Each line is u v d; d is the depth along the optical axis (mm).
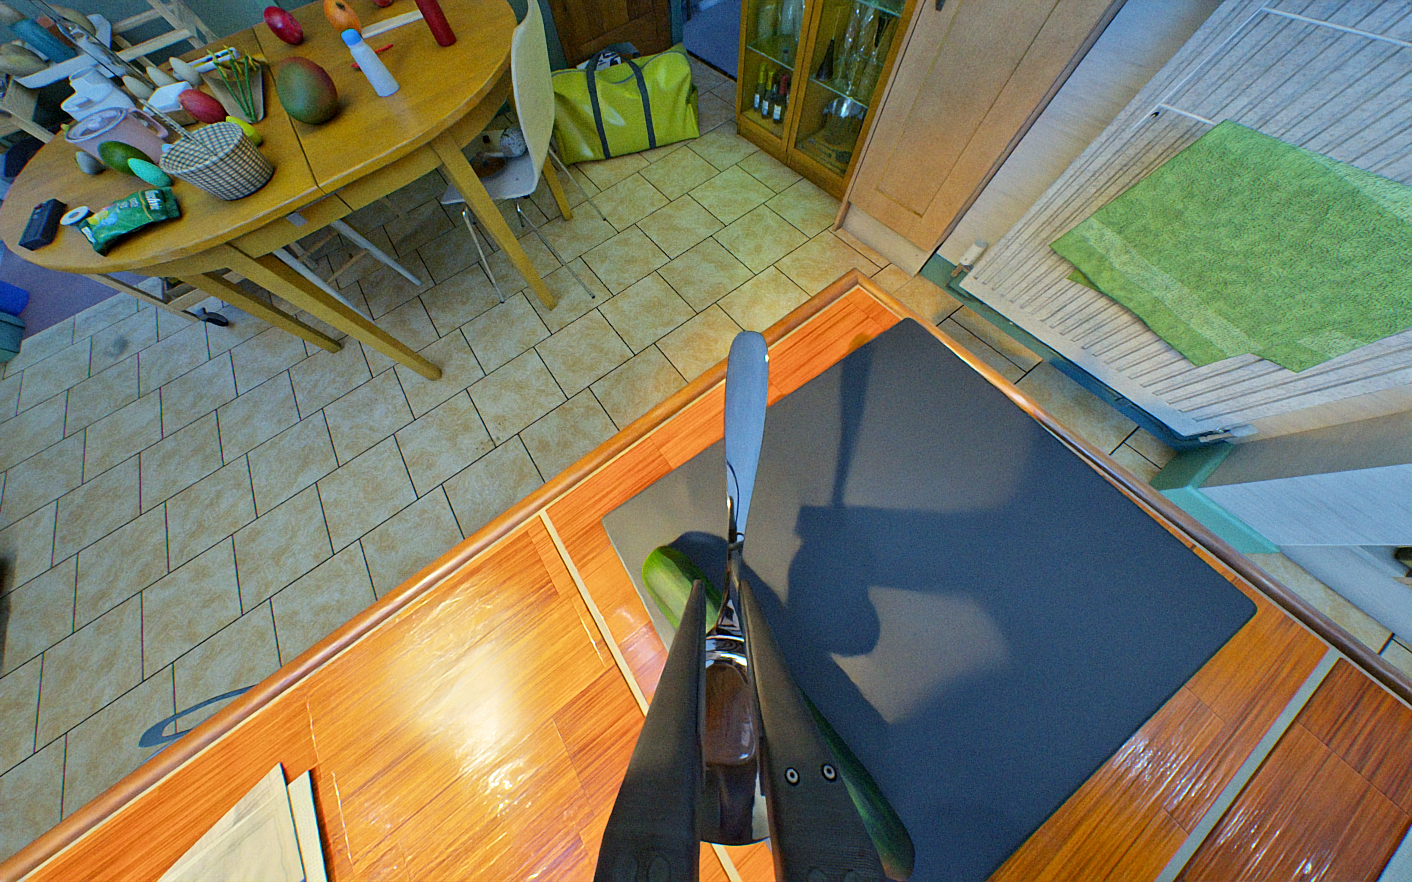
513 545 259
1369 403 744
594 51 2034
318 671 239
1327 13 517
